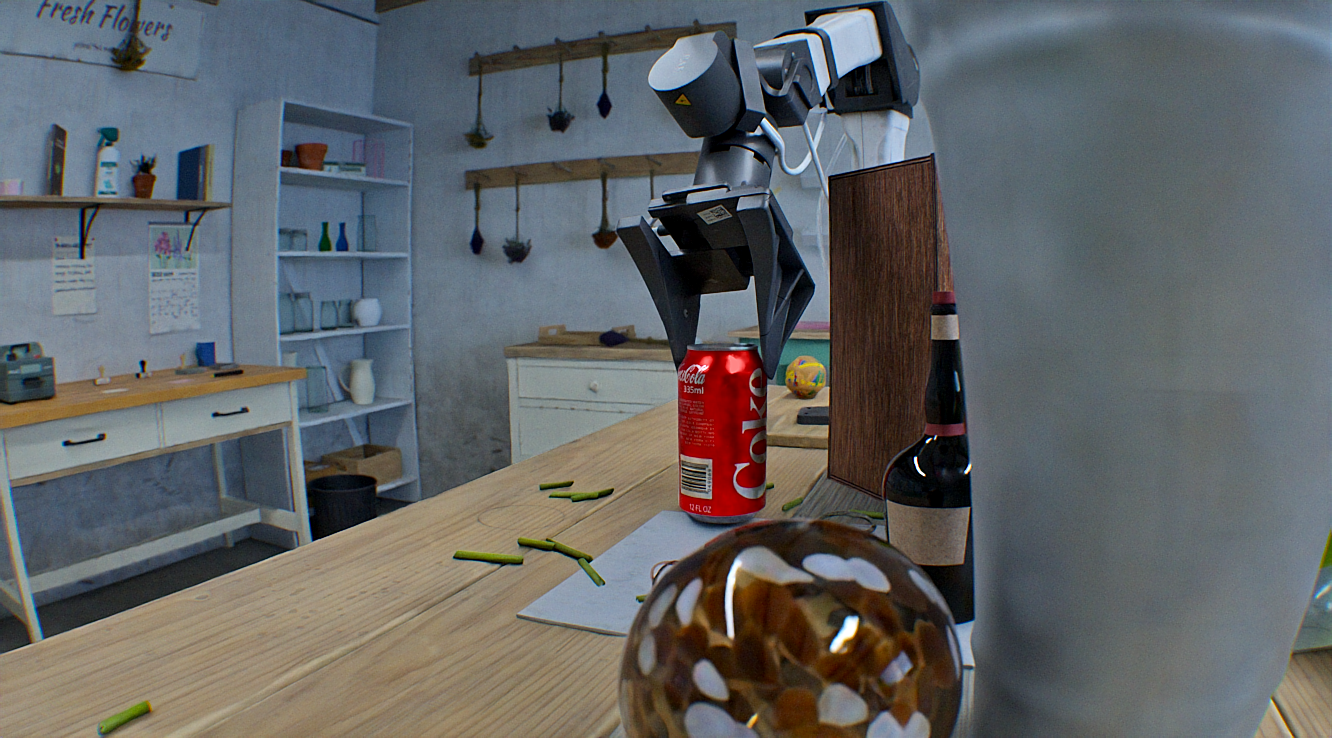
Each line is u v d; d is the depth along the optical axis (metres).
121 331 2.505
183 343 2.820
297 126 3.390
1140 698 0.176
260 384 2.555
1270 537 0.158
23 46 1.876
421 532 0.550
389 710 0.298
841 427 0.682
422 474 3.928
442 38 3.715
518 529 0.566
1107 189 0.167
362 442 3.932
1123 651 0.178
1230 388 0.156
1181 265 0.158
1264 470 0.155
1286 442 0.153
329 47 3.531
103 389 2.090
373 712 0.294
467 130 3.695
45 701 0.234
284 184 3.346
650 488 0.686
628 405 3.042
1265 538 0.158
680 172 3.338
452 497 0.647
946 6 0.198
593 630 0.392
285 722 0.274
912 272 0.572
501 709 0.308
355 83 3.750
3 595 1.634
